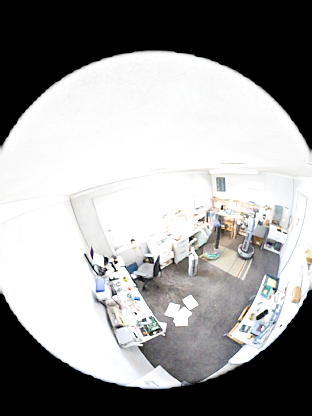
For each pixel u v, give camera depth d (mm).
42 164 164
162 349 740
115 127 185
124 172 1074
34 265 306
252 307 590
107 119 139
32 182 210
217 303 1382
